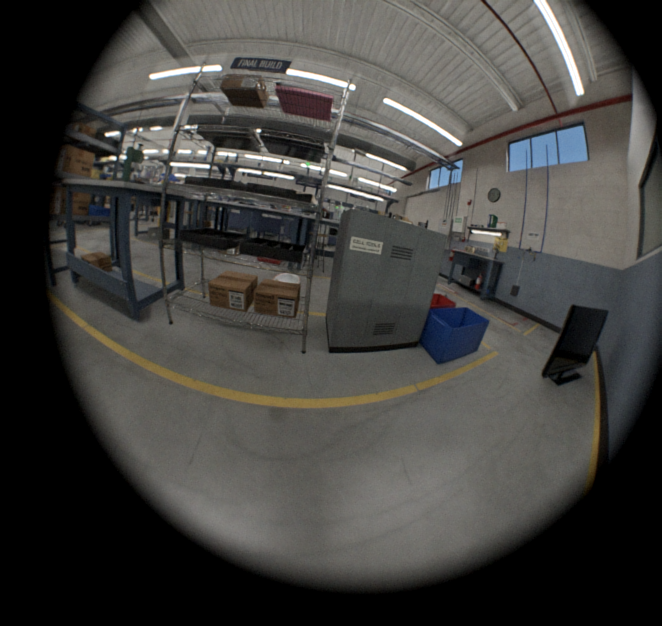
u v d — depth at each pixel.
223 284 0.773
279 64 1.231
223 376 0.507
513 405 0.519
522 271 2.194
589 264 1.020
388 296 0.993
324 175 0.760
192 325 0.680
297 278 1.672
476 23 0.933
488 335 1.390
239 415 0.379
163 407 0.207
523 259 2.203
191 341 0.575
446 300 1.558
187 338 0.574
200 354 0.540
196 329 0.672
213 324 0.790
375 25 1.506
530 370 0.770
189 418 0.248
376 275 0.943
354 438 0.440
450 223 4.198
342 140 4.257
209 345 0.626
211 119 2.887
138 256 0.937
